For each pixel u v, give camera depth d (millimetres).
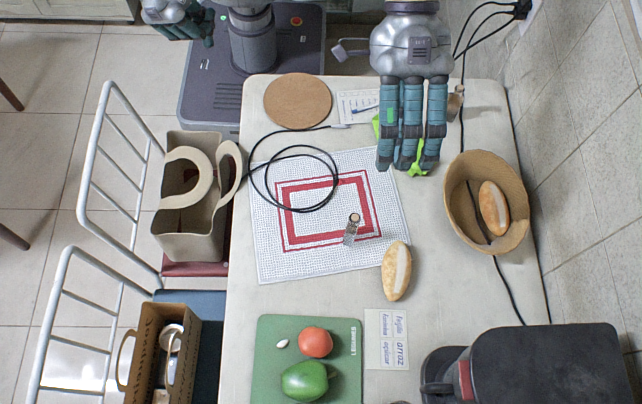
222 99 1912
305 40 2048
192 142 1432
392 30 777
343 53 804
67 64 2311
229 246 1479
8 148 2116
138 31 2406
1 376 1734
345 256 1161
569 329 794
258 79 1373
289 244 1170
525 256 1176
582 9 1023
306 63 1998
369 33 2439
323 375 994
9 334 1795
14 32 2383
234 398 1028
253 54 1857
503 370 765
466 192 1236
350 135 1305
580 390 756
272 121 1316
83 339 1794
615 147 908
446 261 1165
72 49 2349
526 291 1140
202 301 1408
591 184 981
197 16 1350
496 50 1477
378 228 1193
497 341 783
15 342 1783
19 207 2003
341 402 1022
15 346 1778
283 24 2082
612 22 923
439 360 1036
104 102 1194
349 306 1115
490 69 1521
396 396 1038
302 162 1263
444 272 1154
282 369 1046
